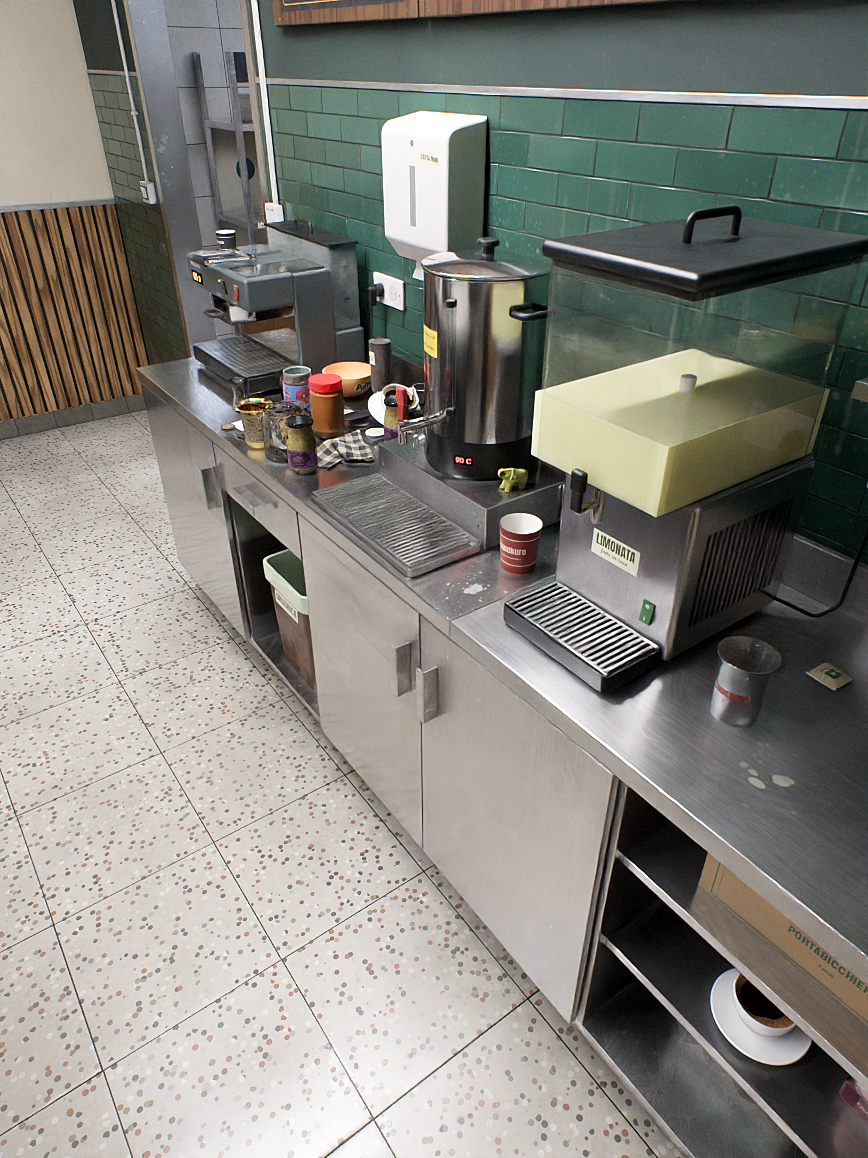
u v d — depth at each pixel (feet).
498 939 5.489
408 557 5.114
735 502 3.816
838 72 3.823
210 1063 5.334
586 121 5.075
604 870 4.230
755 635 4.441
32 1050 5.411
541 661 4.244
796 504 4.207
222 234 7.719
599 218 5.234
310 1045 5.428
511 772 4.565
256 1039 5.461
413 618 4.950
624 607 4.270
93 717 8.130
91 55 12.071
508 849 4.916
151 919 6.219
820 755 3.673
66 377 14.227
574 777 4.042
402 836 6.878
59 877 6.541
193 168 13.925
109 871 6.587
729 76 4.252
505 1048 5.411
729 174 4.411
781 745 3.726
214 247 14.730
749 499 3.883
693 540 3.754
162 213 11.749
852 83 3.790
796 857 3.203
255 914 6.259
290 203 8.549
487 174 5.955
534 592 4.549
